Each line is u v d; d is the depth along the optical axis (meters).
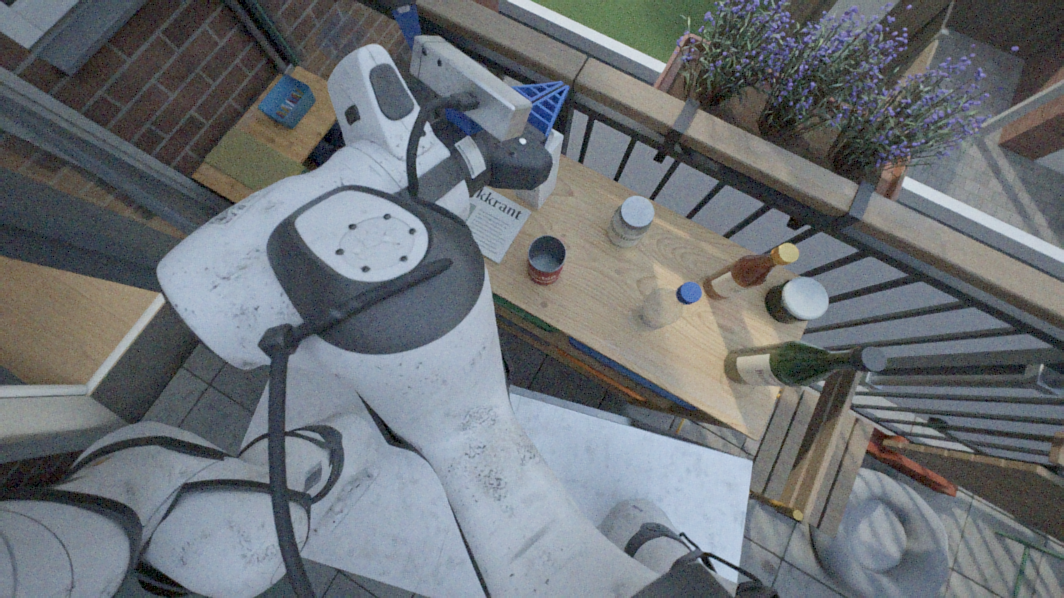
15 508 0.257
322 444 0.591
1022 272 0.631
